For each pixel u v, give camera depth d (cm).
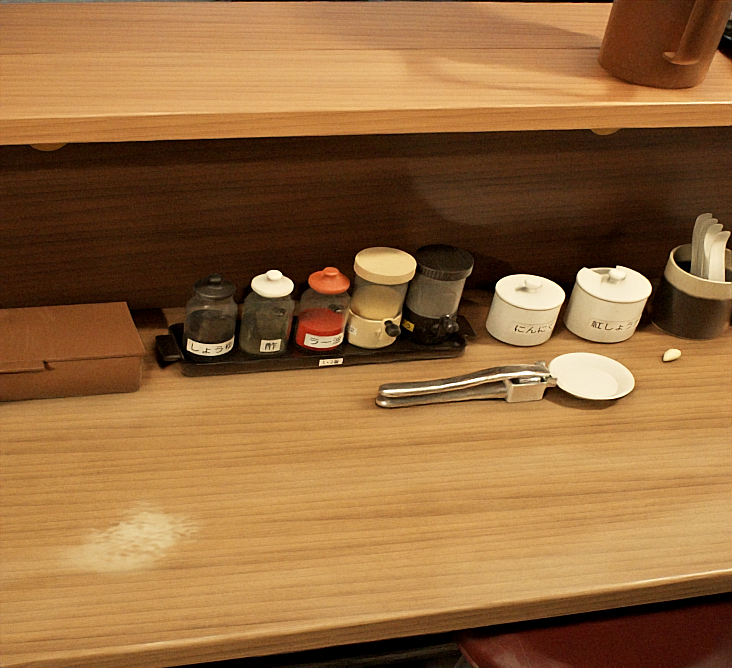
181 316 164.2
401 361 162.0
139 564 131.1
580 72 150.5
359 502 141.7
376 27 154.0
